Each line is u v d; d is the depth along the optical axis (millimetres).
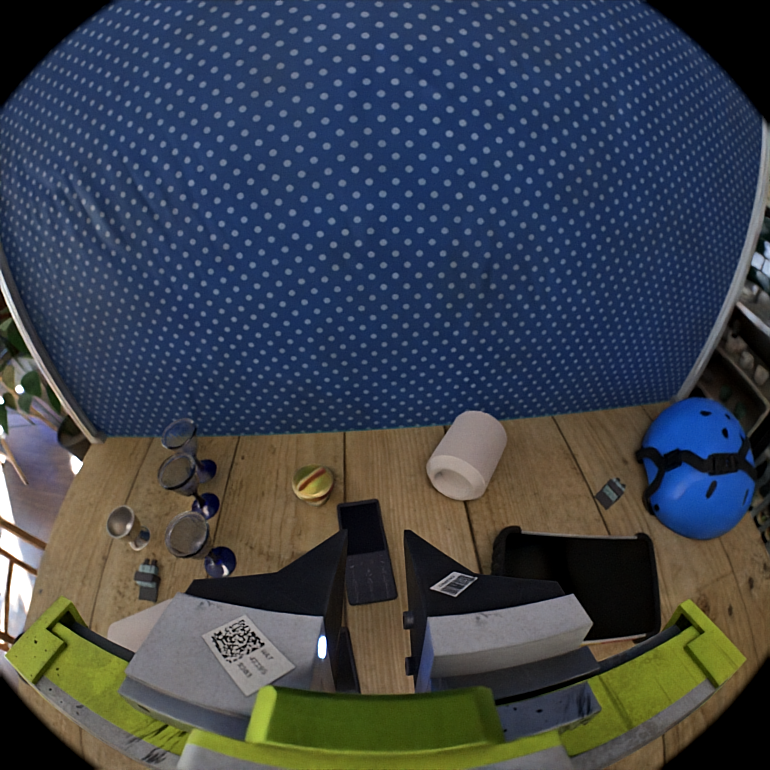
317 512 386
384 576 316
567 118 207
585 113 199
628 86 162
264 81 183
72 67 95
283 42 157
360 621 283
